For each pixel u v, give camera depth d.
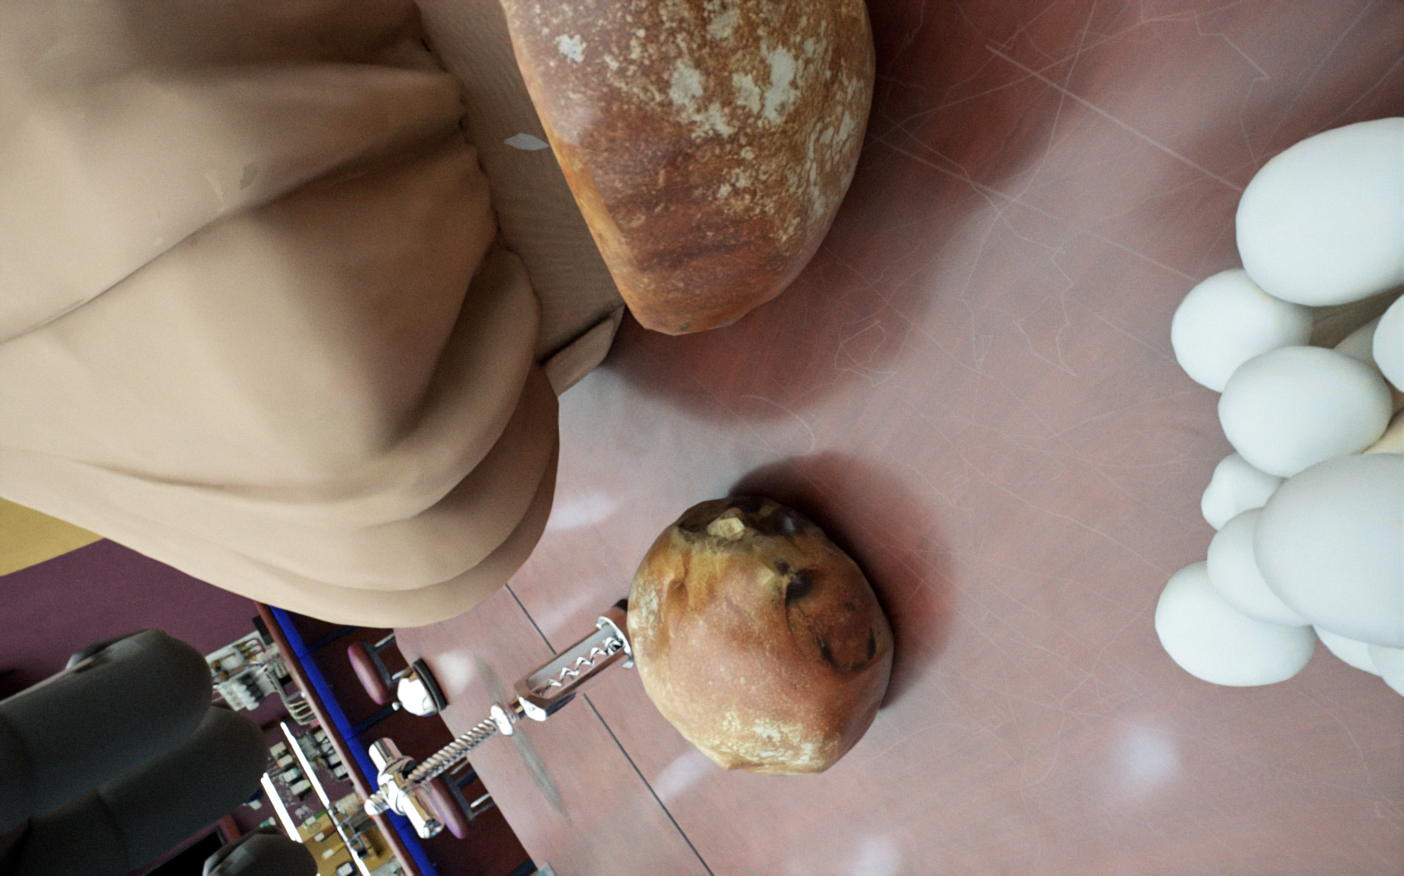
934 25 0.147
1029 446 0.171
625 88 0.105
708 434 0.269
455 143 0.187
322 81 0.139
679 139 0.111
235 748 0.092
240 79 0.128
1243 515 0.084
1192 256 0.129
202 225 0.121
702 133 0.110
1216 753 0.165
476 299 0.197
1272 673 0.093
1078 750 0.197
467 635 0.755
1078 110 0.133
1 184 0.127
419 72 0.170
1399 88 0.105
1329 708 0.143
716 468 0.274
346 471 0.161
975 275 0.163
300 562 0.182
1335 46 0.107
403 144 0.165
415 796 0.315
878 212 0.175
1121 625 0.172
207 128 0.120
